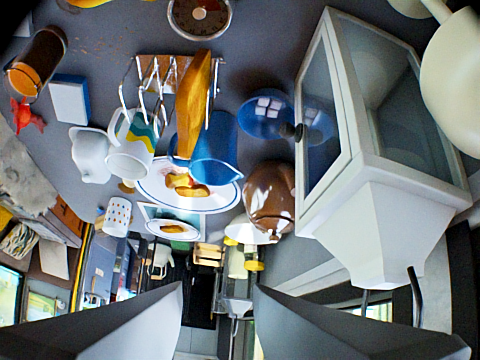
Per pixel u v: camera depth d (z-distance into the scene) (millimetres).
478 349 153
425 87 129
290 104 334
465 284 185
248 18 256
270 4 236
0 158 432
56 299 2190
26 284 2165
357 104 169
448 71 99
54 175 620
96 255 2701
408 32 229
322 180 214
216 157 370
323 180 212
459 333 178
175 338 90
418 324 151
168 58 298
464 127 111
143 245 1303
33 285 2192
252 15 252
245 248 872
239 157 528
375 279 189
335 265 458
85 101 356
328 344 50
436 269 232
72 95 325
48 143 478
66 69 301
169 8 207
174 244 1414
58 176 625
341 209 202
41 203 672
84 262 2469
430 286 236
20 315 2010
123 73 330
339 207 203
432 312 225
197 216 810
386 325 52
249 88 363
